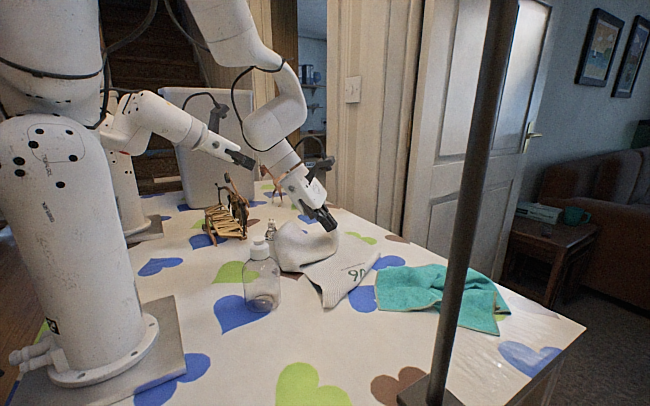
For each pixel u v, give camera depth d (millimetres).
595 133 2305
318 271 609
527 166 1812
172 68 2902
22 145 262
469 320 469
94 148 306
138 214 789
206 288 557
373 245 738
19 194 273
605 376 1269
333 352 410
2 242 2556
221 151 711
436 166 1075
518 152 1404
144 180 2229
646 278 1527
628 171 1738
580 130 2119
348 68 1033
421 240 1153
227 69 2261
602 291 1703
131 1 3246
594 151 2410
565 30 1603
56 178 282
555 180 1819
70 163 286
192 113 902
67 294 319
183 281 580
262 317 479
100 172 313
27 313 1658
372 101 939
